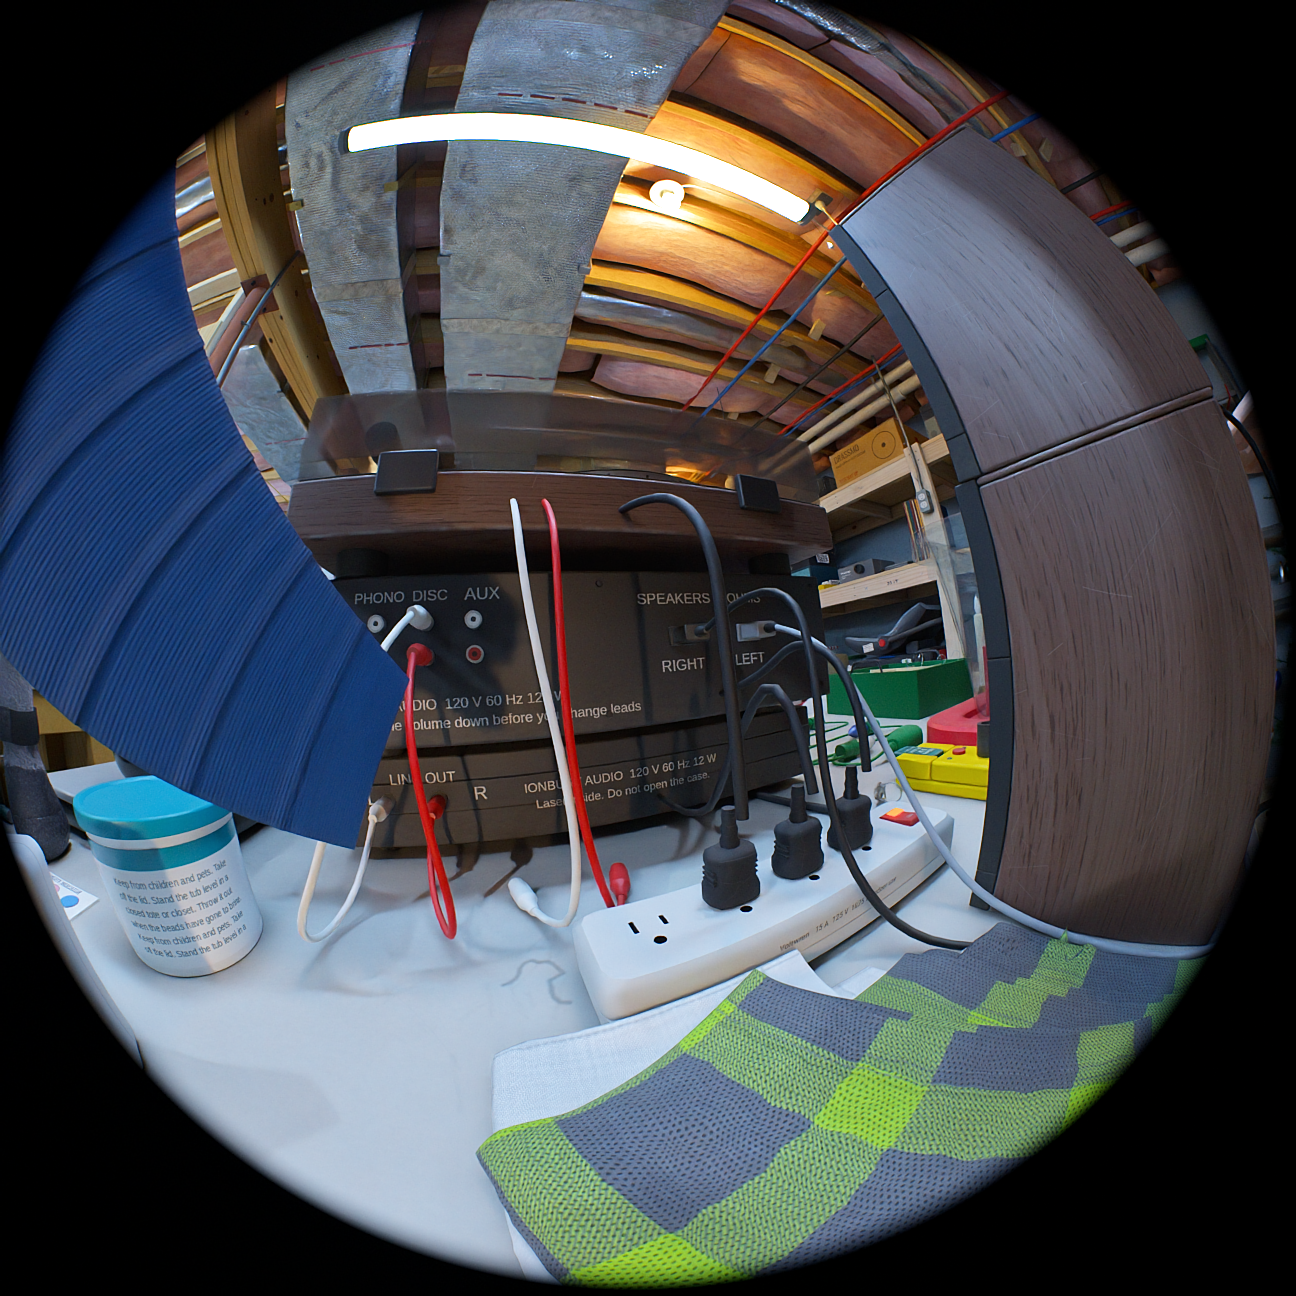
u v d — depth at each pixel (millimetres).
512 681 240
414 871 214
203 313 524
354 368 1106
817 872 145
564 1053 72
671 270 1177
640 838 278
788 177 655
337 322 845
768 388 1903
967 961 73
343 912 134
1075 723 82
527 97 263
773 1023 75
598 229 761
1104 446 59
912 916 123
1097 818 64
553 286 974
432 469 207
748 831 268
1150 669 51
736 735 136
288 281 621
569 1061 69
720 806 331
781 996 86
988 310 85
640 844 267
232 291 554
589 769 284
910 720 543
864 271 136
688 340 1606
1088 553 76
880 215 108
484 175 493
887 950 107
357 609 210
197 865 75
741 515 287
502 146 410
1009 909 88
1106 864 53
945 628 1398
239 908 90
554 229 741
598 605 266
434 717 220
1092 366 51
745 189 519
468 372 1330
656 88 266
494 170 485
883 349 1479
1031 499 96
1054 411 76
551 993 113
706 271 1142
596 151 476
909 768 277
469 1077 62
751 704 185
